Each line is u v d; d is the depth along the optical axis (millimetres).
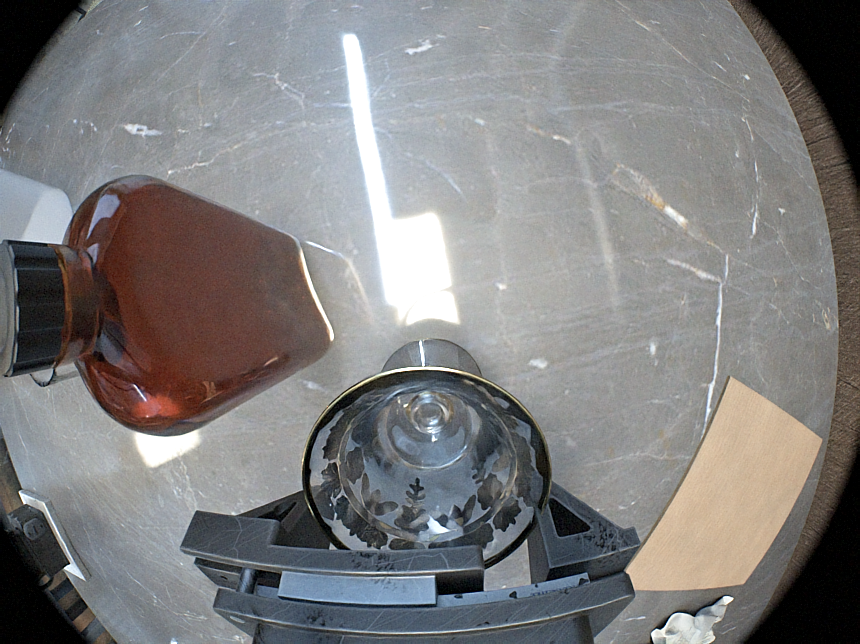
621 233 240
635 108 233
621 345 245
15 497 780
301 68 244
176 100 250
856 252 171
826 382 231
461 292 249
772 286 233
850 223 172
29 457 291
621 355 245
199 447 266
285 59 244
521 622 61
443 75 240
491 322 249
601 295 244
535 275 246
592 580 101
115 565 289
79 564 288
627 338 244
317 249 252
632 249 241
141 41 248
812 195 220
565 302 246
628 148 236
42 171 264
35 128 262
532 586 76
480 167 243
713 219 235
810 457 233
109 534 284
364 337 253
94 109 255
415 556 82
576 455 251
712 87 224
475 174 244
